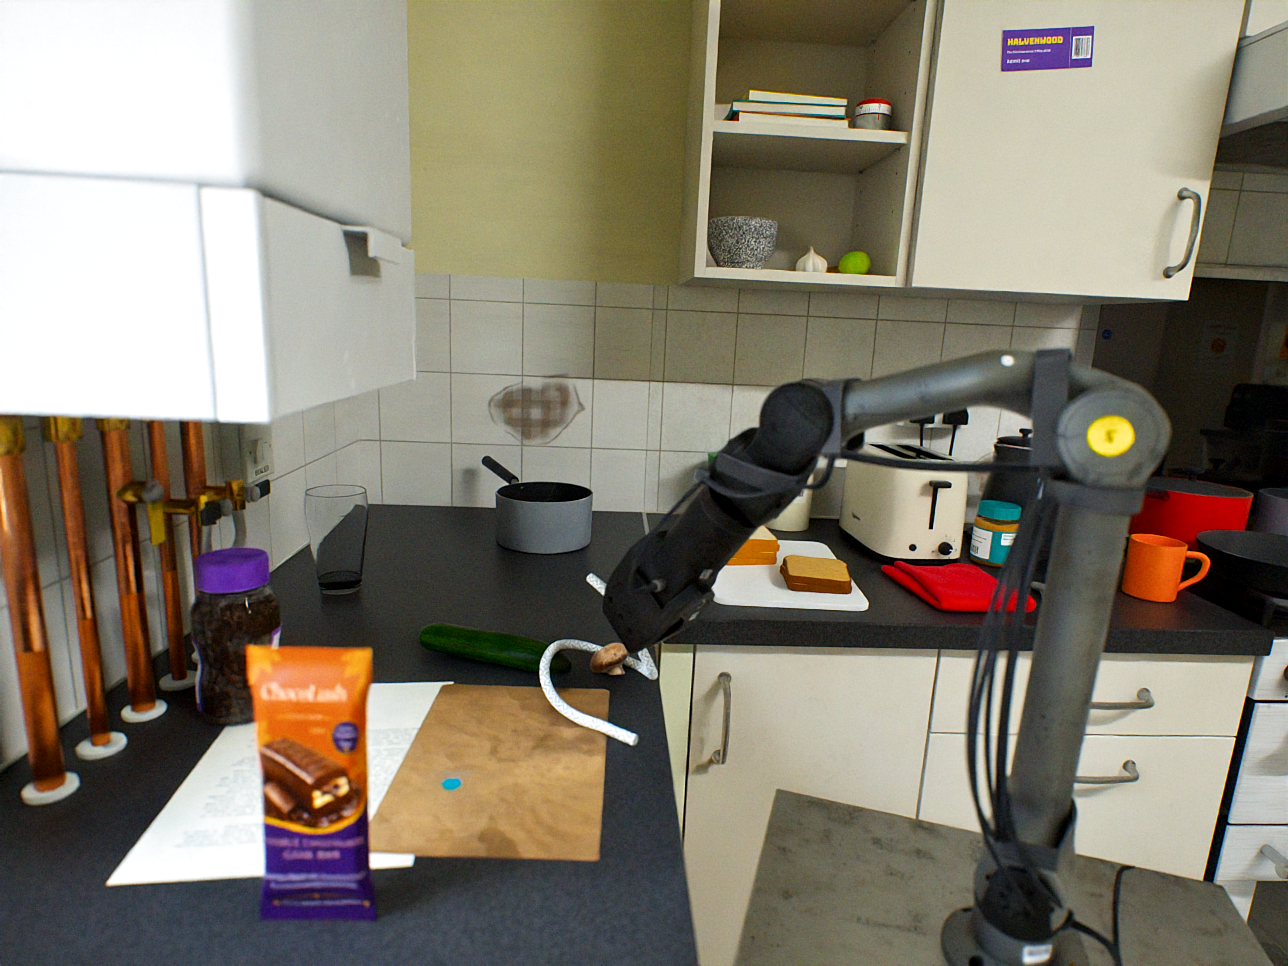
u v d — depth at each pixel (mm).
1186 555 1223
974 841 783
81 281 482
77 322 487
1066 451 519
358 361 683
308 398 571
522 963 484
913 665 1124
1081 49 1208
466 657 898
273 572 1178
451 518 1540
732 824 1166
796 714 1131
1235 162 1504
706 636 1075
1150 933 671
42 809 609
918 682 1130
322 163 584
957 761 1163
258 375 500
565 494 1478
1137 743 1173
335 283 620
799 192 1522
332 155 604
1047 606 562
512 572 1229
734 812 1162
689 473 1648
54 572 717
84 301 485
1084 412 509
